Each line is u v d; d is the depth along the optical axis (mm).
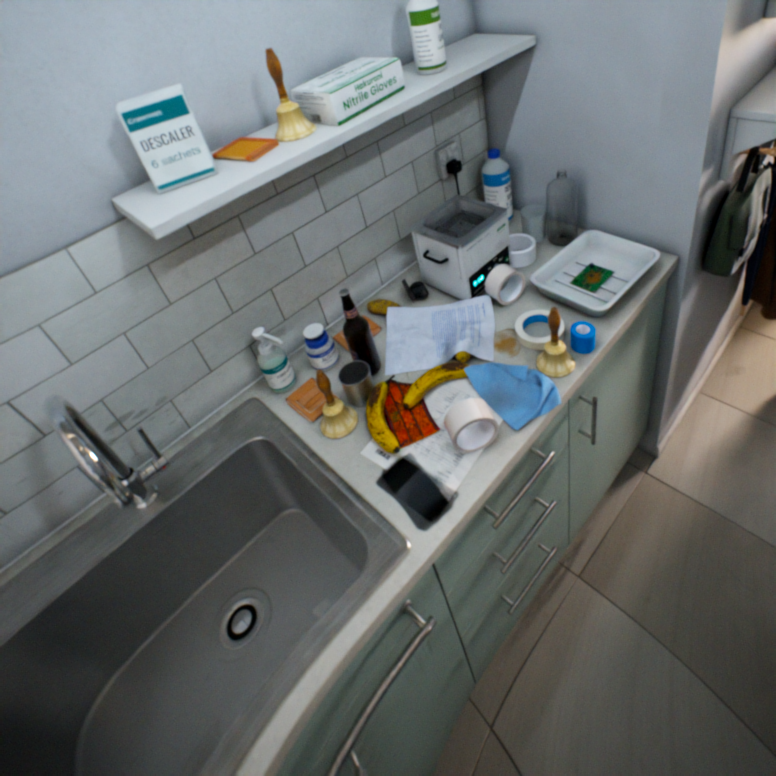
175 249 993
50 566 941
